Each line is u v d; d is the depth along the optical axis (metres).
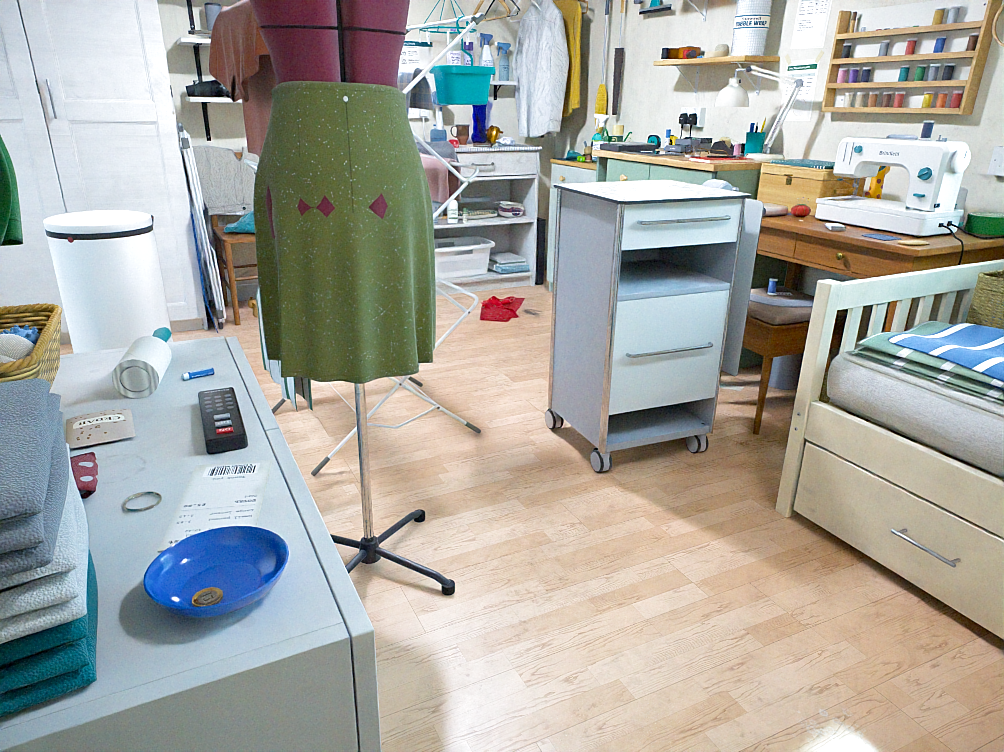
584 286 2.214
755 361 3.251
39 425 0.527
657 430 2.343
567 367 2.396
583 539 1.957
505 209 4.416
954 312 2.543
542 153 4.709
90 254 2.530
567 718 1.397
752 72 2.901
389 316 1.498
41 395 0.574
